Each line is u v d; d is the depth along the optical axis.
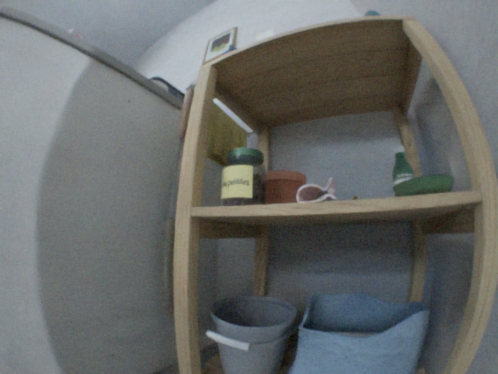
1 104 0.116
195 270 0.326
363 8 0.503
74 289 0.269
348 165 0.556
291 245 0.601
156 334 0.430
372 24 0.227
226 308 0.423
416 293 0.343
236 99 0.537
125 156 0.426
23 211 0.193
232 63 0.398
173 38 1.518
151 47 1.866
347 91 0.454
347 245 0.515
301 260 0.575
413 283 0.356
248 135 0.727
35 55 0.156
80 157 0.318
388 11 0.311
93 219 0.342
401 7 0.228
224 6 1.221
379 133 0.516
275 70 0.416
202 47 1.146
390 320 0.301
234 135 0.627
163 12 1.411
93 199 0.346
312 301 0.374
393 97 0.426
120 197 0.410
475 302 0.089
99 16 1.153
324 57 0.353
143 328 0.400
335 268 0.518
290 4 0.828
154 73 1.472
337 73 0.395
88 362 0.225
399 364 0.152
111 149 0.389
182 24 1.568
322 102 0.523
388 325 0.300
